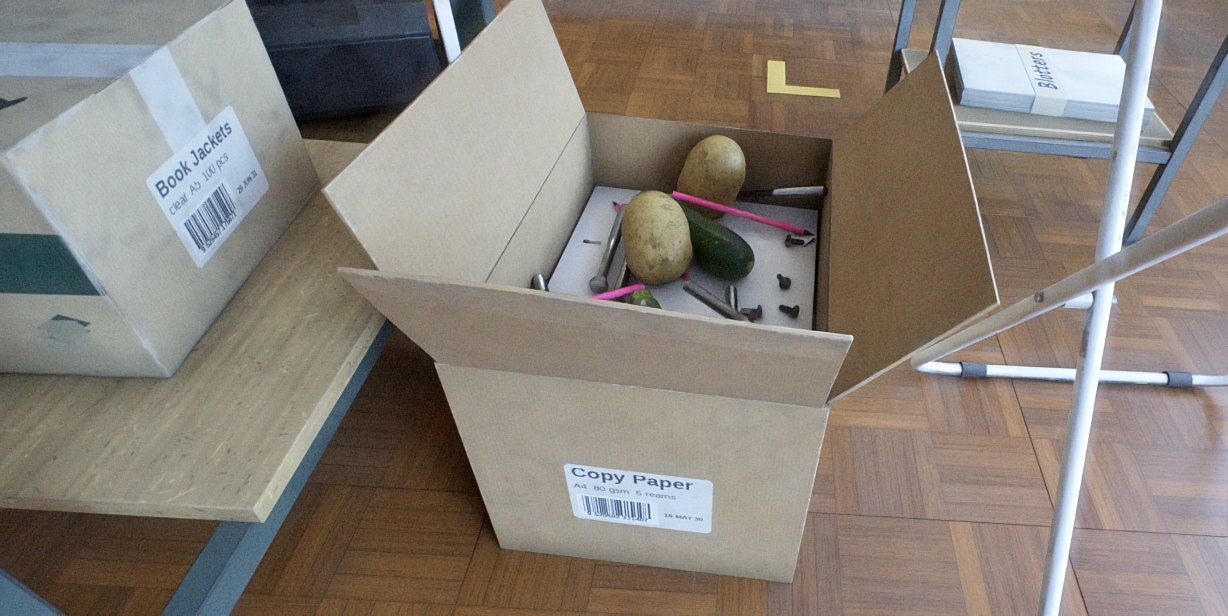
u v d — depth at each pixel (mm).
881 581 711
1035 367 926
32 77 498
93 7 591
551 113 734
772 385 477
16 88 485
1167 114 1566
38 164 445
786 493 595
